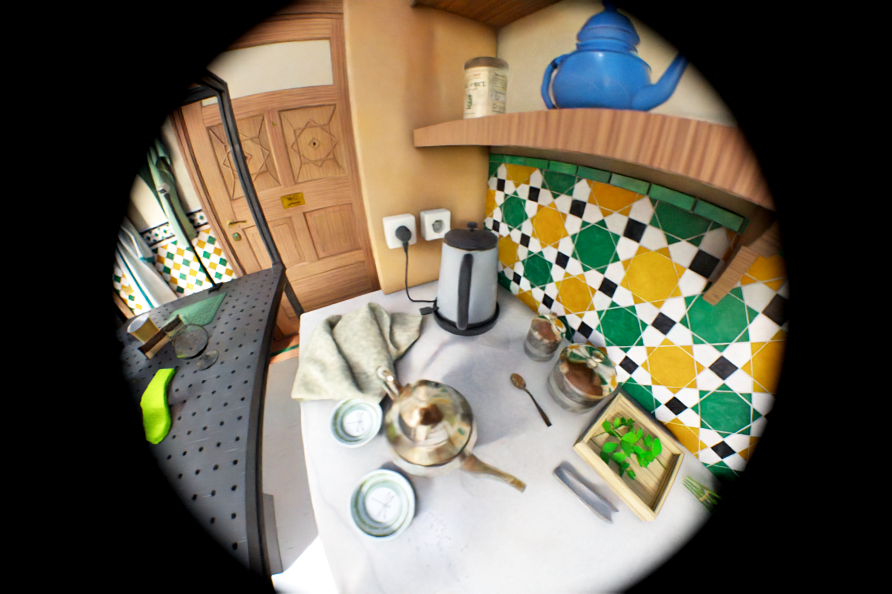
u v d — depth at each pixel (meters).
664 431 0.294
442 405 0.220
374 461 0.288
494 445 0.314
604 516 0.210
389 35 0.267
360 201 1.381
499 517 0.229
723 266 0.181
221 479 0.241
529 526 0.216
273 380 1.049
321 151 1.084
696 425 0.243
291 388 1.025
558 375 0.353
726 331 0.195
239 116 0.729
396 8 0.237
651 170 0.239
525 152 0.437
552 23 0.239
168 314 0.583
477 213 0.624
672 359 0.278
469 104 0.325
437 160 0.475
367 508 0.227
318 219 1.303
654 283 0.284
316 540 0.512
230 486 0.237
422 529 0.217
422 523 0.223
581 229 0.381
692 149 0.082
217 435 0.302
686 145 0.084
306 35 0.649
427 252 0.617
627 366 0.361
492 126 0.223
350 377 0.351
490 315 0.513
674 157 0.093
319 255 1.448
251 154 0.881
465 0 0.233
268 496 0.574
